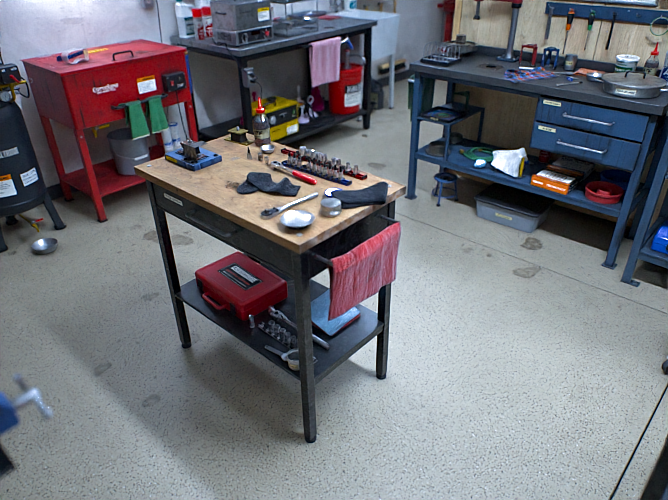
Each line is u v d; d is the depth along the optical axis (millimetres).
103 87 3107
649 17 2678
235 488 1801
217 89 4389
